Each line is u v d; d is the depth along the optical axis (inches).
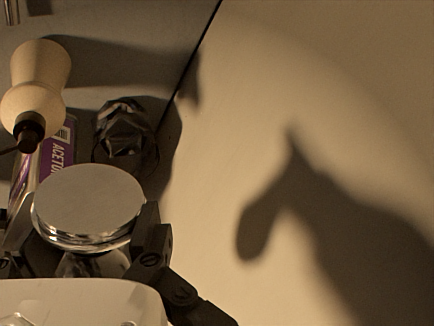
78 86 15.87
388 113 6.16
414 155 5.72
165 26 13.36
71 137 16.57
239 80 11.55
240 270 11.65
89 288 4.81
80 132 18.57
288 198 9.44
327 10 7.26
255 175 10.88
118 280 4.82
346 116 7.27
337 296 7.83
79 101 16.70
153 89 16.52
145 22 13.11
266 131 10.26
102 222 6.71
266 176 10.35
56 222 6.63
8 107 11.69
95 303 4.61
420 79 5.28
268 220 10.30
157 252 5.94
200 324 5.20
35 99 11.53
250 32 10.70
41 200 6.92
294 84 8.89
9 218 16.48
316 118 8.22
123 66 15.14
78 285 4.88
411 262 5.98
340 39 7.06
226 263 12.47
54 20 12.51
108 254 8.04
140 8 12.47
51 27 12.79
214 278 13.21
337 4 6.90
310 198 8.63
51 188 7.12
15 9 11.03
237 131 11.80
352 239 7.39
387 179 6.40
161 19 13.03
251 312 11.02
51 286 4.97
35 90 11.37
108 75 15.51
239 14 11.26
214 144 13.34
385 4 5.59
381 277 6.67
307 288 8.77
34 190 13.86
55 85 12.75
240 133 11.63
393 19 5.52
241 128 11.56
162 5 12.40
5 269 6.44
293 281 9.28
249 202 11.21
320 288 8.35
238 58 11.54
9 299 4.96
